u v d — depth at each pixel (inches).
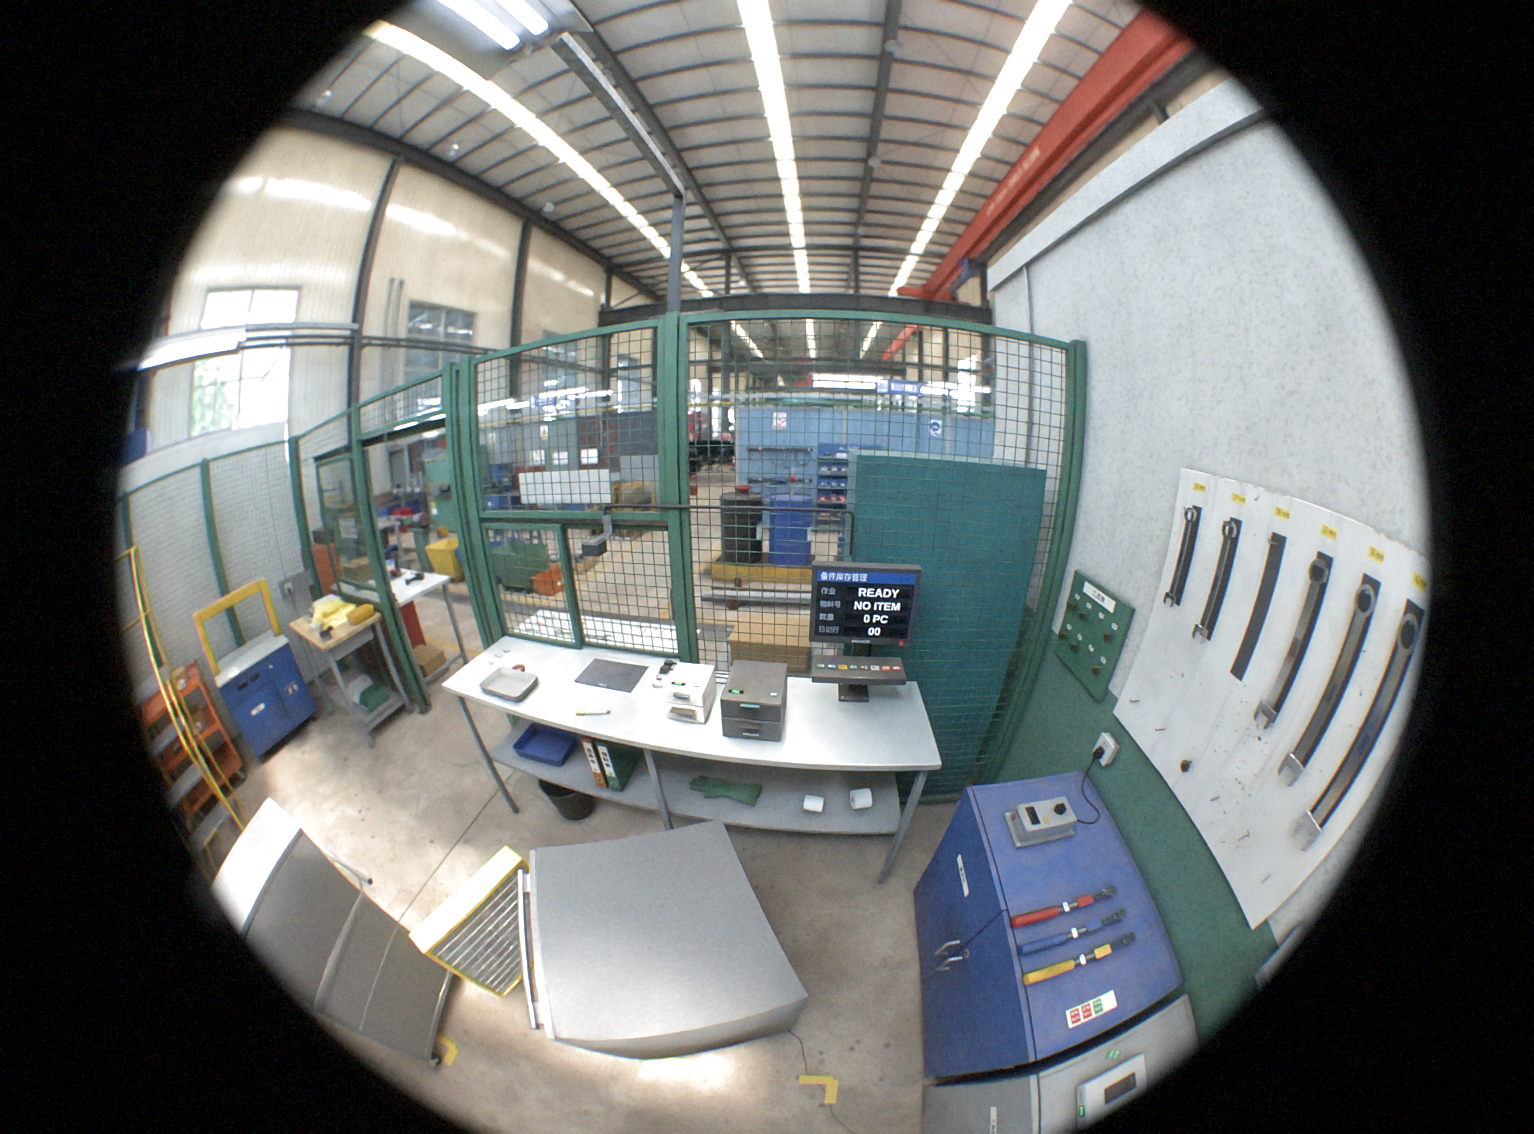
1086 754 41.04
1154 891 17.95
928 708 67.83
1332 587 7.67
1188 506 26.98
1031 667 59.66
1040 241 47.26
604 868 31.66
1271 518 15.27
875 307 741.37
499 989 24.67
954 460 53.08
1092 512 47.16
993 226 359.85
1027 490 54.88
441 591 177.59
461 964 21.52
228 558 42.30
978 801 39.79
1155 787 25.63
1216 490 22.57
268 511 61.63
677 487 57.99
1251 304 12.42
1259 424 15.87
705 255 758.72
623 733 49.63
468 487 62.61
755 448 296.90
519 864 37.09
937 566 60.16
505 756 62.34
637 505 59.06
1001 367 76.10
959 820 41.88
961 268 503.12
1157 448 32.20
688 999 18.57
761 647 71.11
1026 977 15.85
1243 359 16.01
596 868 31.44
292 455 68.06
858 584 53.39
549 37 8.34
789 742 49.70
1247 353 15.23
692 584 62.86
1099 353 41.09
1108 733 37.16
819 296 748.48
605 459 318.04
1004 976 18.20
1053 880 25.99
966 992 22.04
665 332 51.56
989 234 378.40
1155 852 21.10
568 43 10.89
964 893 33.54
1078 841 29.71
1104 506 44.13
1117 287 33.04
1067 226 38.11
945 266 555.57
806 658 70.69
